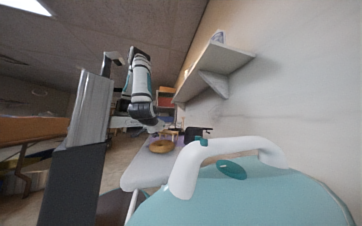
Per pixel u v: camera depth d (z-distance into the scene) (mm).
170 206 82
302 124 170
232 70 339
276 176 107
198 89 564
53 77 1956
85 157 262
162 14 712
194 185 89
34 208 611
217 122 423
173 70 1531
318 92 155
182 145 335
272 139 213
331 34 147
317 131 153
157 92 1443
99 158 289
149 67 300
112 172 1034
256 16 275
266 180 101
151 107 211
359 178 119
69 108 3244
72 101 3294
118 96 3561
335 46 143
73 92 3143
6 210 594
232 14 379
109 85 331
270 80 226
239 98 313
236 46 344
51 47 1091
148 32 866
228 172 106
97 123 298
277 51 216
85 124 273
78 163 250
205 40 625
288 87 192
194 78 415
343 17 138
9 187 706
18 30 882
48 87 2659
